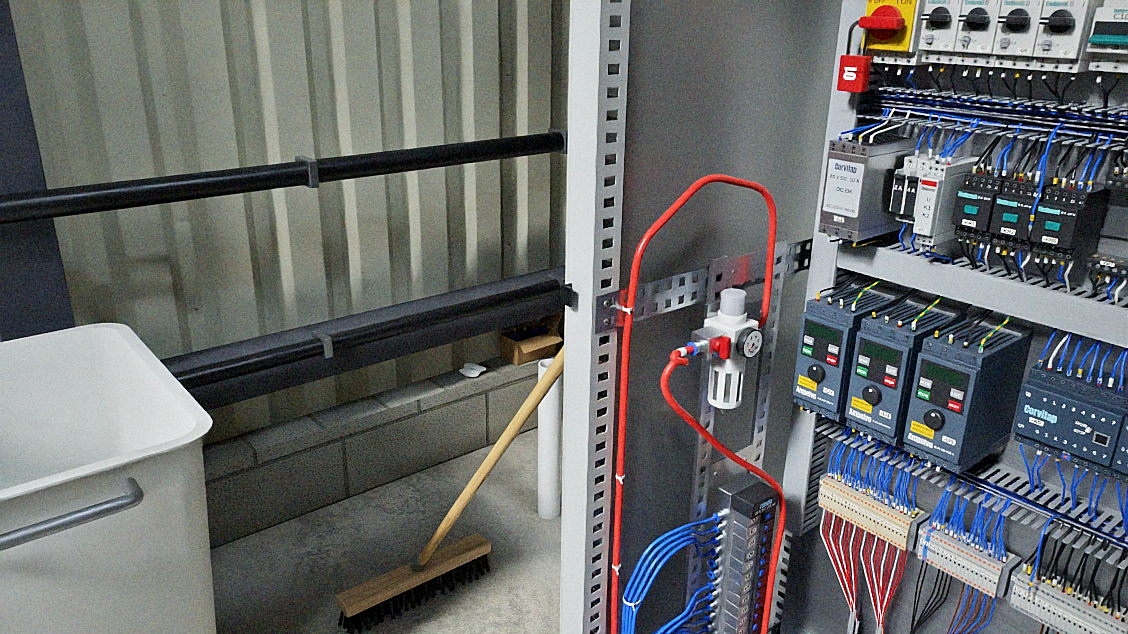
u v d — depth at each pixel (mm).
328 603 2082
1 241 1768
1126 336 961
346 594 1986
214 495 2233
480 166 2607
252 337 2297
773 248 1171
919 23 1052
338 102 2286
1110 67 924
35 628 1304
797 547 1489
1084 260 1033
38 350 1725
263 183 2001
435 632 1993
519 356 2791
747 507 1268
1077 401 996
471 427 2732
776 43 1175
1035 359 1103
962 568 1192
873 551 1317
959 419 1048
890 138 1141
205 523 1450
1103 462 987
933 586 1294
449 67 2488
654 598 1373
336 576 2177
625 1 926
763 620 1375
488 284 2733
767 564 1344
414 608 2069
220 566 2209
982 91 1083
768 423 1441
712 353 1112
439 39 2398
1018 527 1170
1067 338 1022
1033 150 1010
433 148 2278
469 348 2815
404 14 2324
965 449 1064
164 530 1385
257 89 2154
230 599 2091
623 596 1215
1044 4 936
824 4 1217
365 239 2429
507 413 2815
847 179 1116
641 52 1023
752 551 1315
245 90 2142
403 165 2221
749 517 1269
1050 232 973
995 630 1230
